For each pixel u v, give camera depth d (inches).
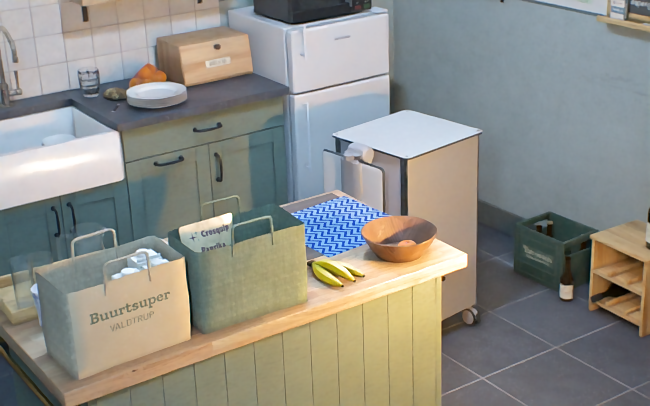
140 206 191.54
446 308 184.26
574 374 174.17
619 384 171.14
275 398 126.00
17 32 194.00
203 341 116.85
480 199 229.50
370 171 168.66
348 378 131.56
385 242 137.42
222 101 192.98
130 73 208.14
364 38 206.75
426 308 135.56
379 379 134.54
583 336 185.16
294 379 126.79
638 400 166.93
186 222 198.13
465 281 185.90
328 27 201.45
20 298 127.27
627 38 187.36
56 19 197.19
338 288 127.16
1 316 123.87
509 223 222.71
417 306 134.59
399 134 177.53
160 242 118.19
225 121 196.20
